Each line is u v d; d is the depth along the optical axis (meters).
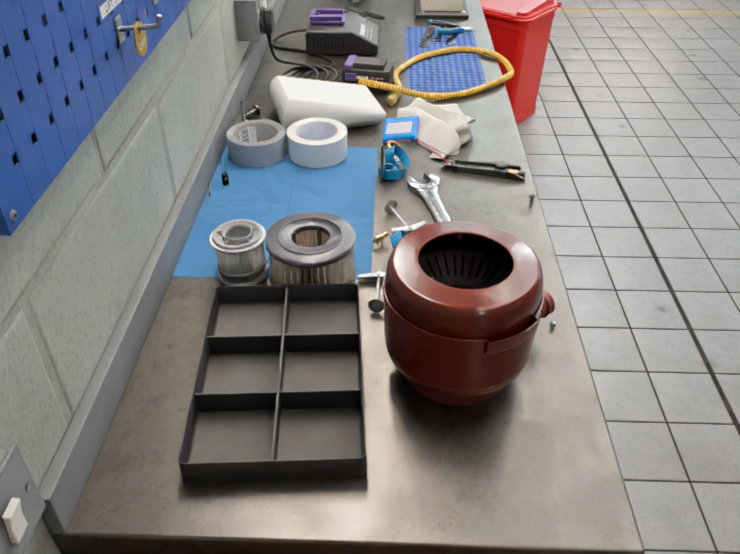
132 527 0.718
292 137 1.301
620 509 0.736
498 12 3.146
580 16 4.801
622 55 4.226
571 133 3.406
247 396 0.823
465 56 1.755
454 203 1.211
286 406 0.836
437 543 0.705
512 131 1.429
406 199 1.221
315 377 0.881
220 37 1.383
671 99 3.722
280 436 0.807
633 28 4.610
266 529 0.717
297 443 0.800
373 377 0.885
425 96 1.533
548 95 3.761
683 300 2.409
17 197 0.579
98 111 0.737
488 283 0.870
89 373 0.800
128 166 0.908
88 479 0.764
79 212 0.770
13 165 0.572
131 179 0.920
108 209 0.846
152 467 0.777
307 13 2.023
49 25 0.628
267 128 1.358
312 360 0.905
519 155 1.348
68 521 0.717
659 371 2.143
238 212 1.187
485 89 1.582
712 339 2.255
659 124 3.485
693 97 3.743
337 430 0.814
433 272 0.890
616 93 3.783
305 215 1.049
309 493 0.751
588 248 2.650
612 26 4.639
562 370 0.895
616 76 3.969
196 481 0.757
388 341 0.839
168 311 0.985
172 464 0.780
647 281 2.492
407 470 0.774
